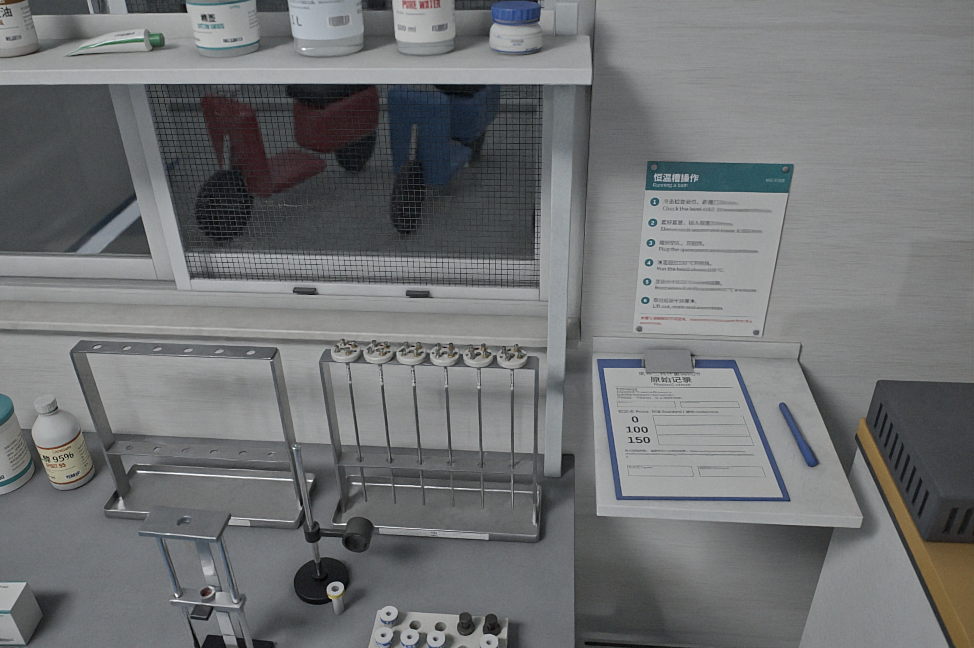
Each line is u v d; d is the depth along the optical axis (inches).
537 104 49.81
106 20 42.62
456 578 49.02
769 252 48.82
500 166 49.87
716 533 61.47
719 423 46.72
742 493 41.75
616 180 47.49
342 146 50.14
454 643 43.50
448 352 47.10
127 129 51.98
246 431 60.47
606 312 52.22
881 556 41.59
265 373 57.42
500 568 49.62
